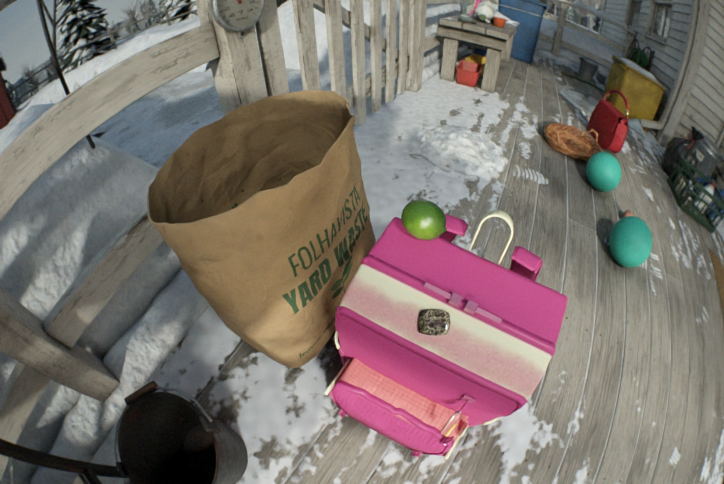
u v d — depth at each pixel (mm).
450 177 1039
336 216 461
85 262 535
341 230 506
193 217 506
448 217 399
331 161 397
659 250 768
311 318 536
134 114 1780
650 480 274
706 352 439
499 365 288
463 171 1033
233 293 415
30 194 415
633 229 644
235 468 410
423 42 1341
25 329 290
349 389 416
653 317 602
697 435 269
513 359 285
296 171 692
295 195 356
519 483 415
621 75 1448
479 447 491
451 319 319
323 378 621
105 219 576
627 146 1298
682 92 962
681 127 1159
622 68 1414
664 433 350
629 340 577
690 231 816
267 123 549
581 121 1448
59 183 475
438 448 356
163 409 436
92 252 550
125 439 344
